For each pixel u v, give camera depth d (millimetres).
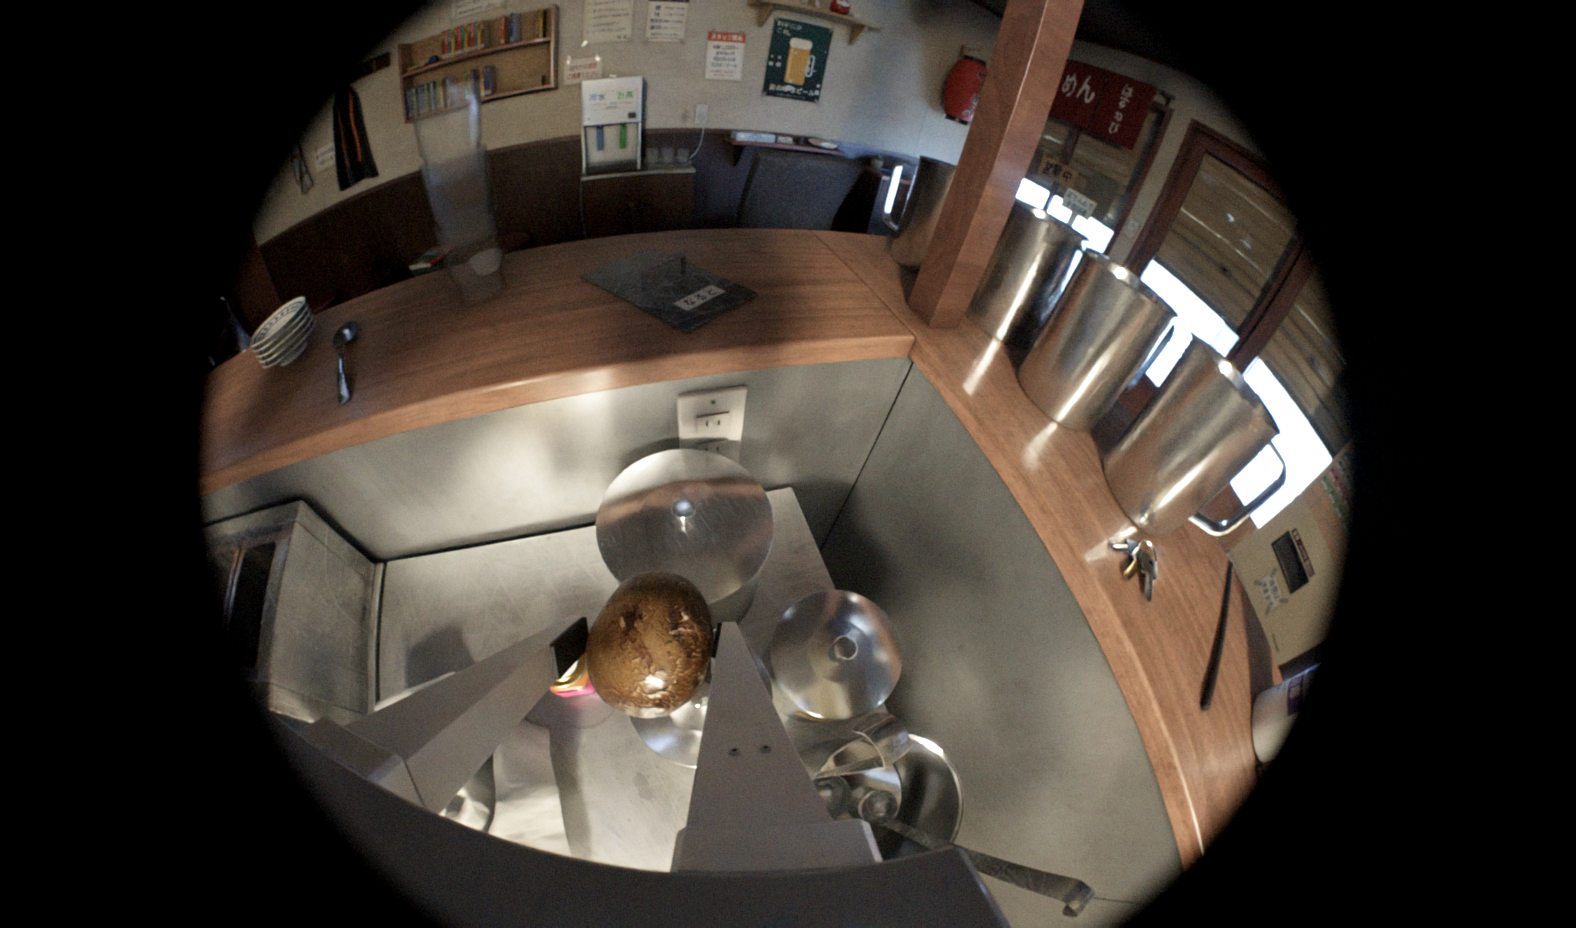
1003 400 355
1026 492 300
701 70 1533
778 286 421
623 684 119
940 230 356
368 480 294
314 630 220
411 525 369
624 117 1433
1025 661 343
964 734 441
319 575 253
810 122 1958
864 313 410
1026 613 341
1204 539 286
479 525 418
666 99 1618
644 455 432
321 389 240
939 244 363
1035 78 196
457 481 353
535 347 308
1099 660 256
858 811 315
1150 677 190
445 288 362
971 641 425
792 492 561
